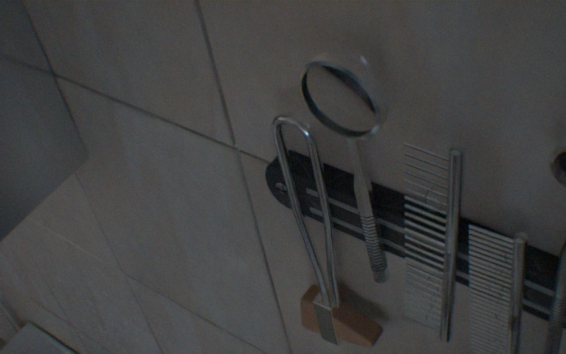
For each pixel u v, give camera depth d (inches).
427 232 15.02
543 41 11.14
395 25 12.72
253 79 16.07
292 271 20.78
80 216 27.87
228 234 21.57
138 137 20.91
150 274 27.46
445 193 14.85
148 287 28.66
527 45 11.37
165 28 16.70
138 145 21.23
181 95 18.16
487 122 12.94
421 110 13.72
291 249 19.99
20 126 21.08
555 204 13.24
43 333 44.72
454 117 13.34
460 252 14.80
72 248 31.05
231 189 19.75
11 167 21.30
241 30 15.21
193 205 21.67
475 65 12.26
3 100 20.29
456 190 13.23
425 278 15.83
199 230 22.53
